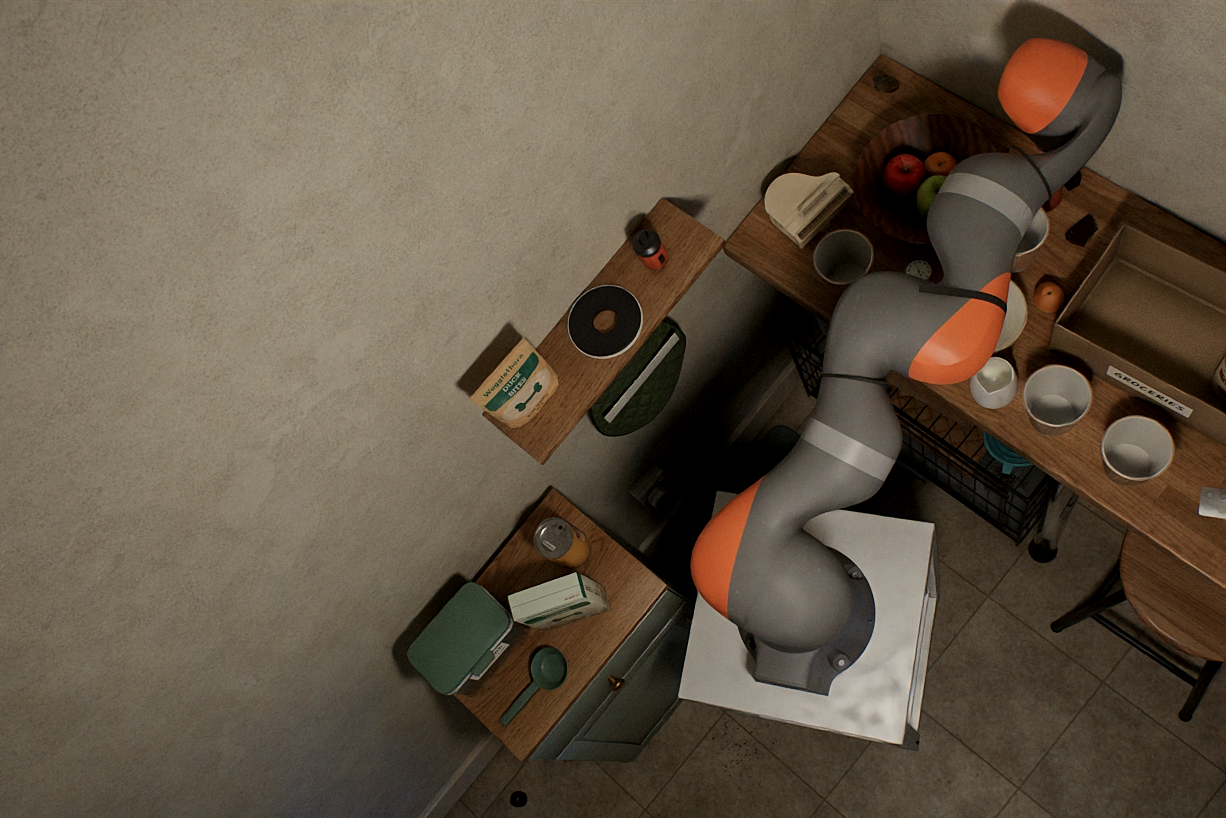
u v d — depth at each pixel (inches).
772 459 118.00
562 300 73.85
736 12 68.88
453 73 53.62
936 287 64.46
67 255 43.65
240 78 44.77
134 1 39.53
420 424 69.92
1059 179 65.45
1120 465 74.65
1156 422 70.75
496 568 87.58
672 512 114.59
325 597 73.80
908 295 64.76
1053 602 107.12
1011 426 77.33
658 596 83.74
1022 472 110.61
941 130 82.27
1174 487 73.53
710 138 75.72
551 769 115.64
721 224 84.70
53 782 63.47
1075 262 79.15
